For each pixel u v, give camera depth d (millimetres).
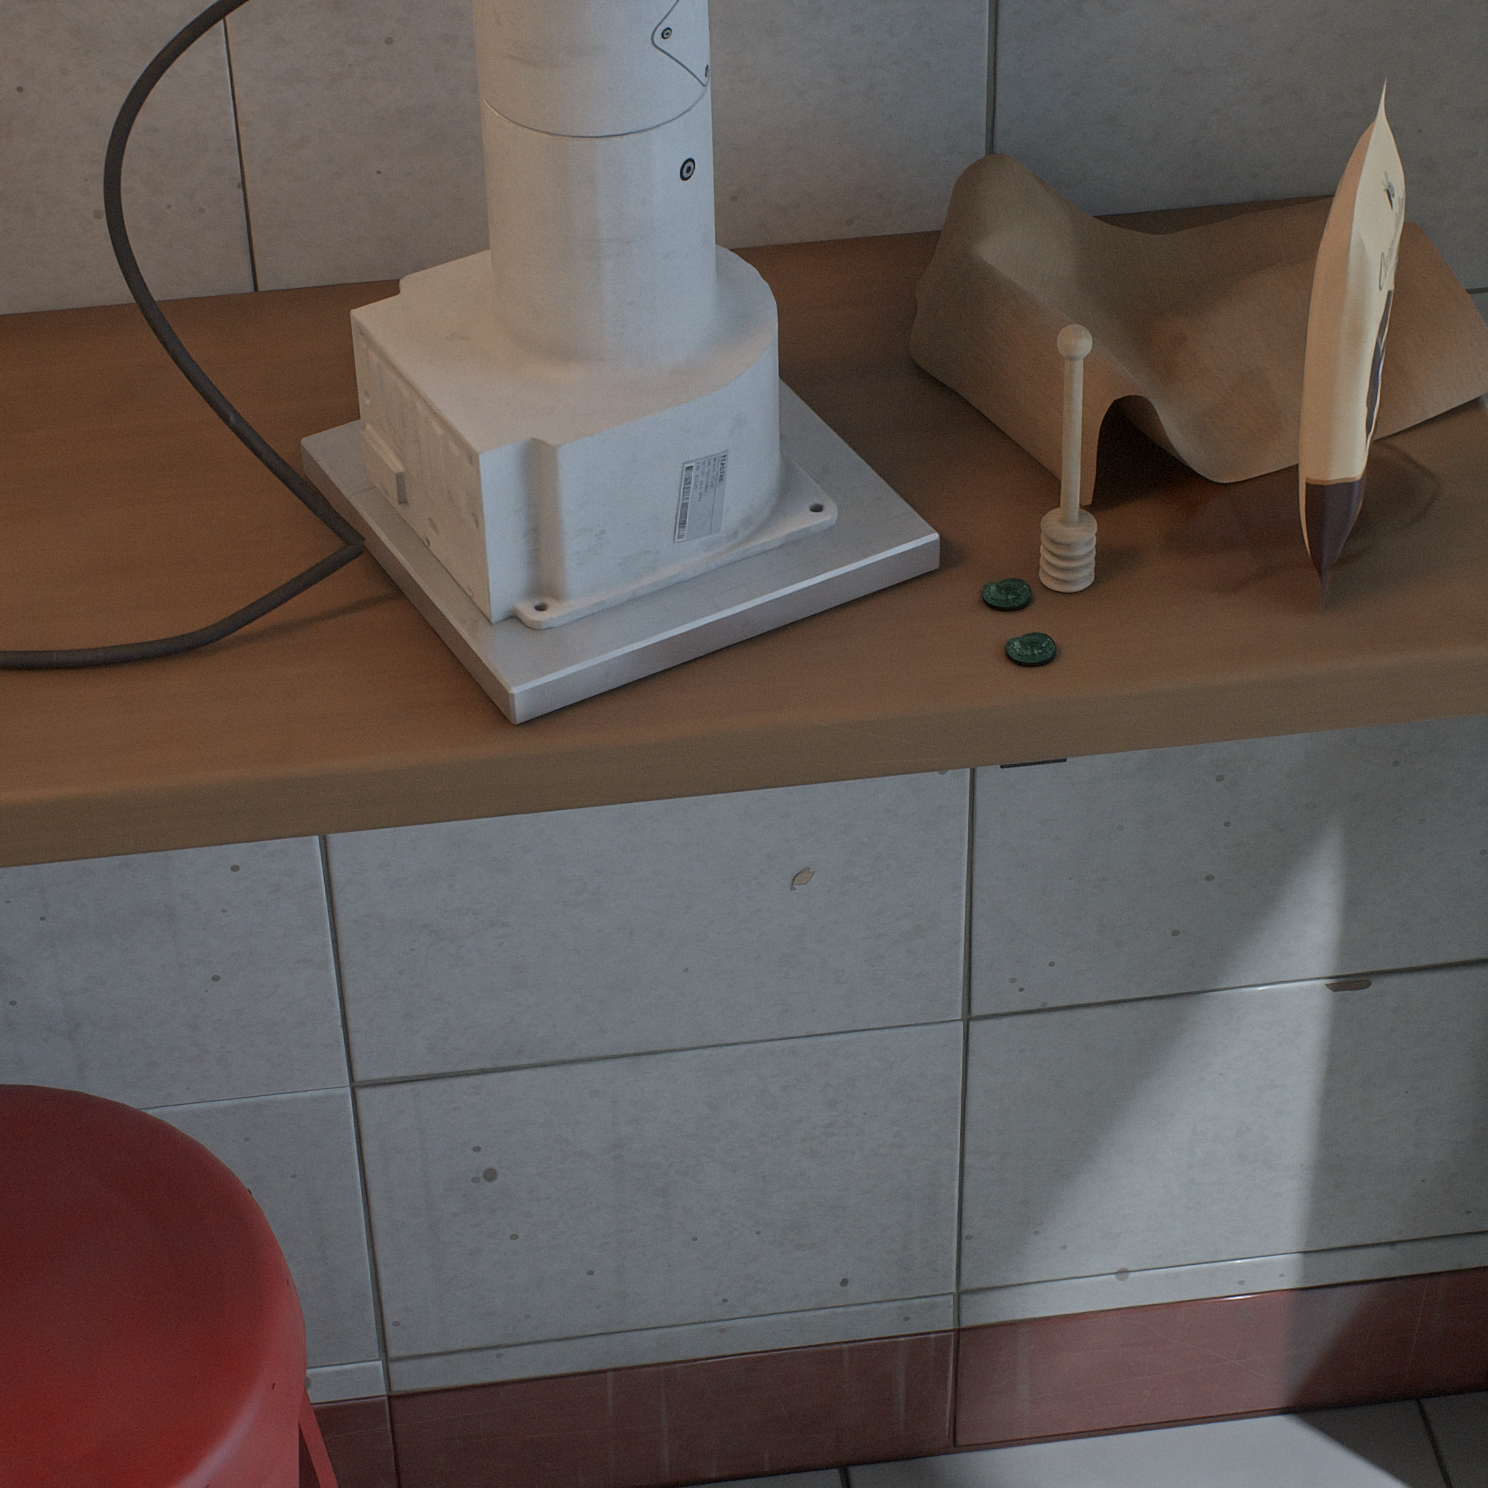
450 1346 1995
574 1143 1910
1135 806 1814
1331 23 1552
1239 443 1460
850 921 1837
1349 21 1552
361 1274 1950
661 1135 1914
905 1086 1915
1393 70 1570
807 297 1547
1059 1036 1908
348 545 1373
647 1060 1879
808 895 1823
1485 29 1564
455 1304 1974
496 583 1348
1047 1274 2022
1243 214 1588
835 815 1792
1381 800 1834
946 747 1361
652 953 1833
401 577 1395
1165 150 1580
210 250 1549
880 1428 2085
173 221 1537
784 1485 2090
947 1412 2084
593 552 1349
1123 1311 2051
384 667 1369
